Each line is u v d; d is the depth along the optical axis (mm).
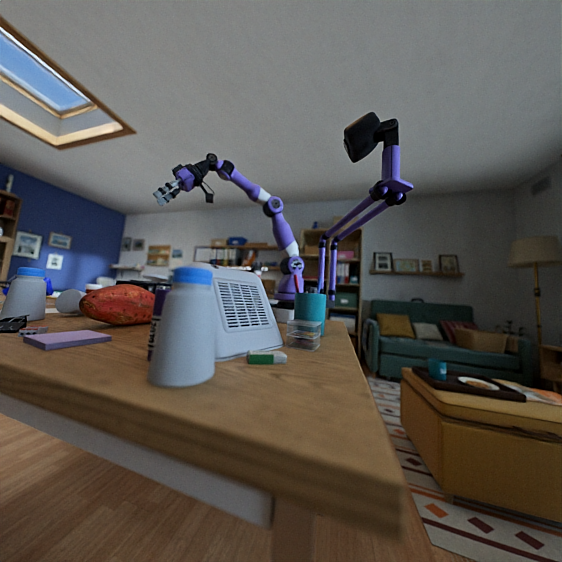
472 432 840
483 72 1448
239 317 310
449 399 902
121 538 659
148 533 678
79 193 3879
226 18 1263
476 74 1463
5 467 877
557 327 2133
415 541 712
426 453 975
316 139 2160
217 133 2177
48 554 608
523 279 2546
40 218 3477
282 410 152
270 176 2882
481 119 1801
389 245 3111
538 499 770
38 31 1399
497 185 2710
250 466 118
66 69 1636
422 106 1724
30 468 881
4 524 674
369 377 2266
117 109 1972
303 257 3241
